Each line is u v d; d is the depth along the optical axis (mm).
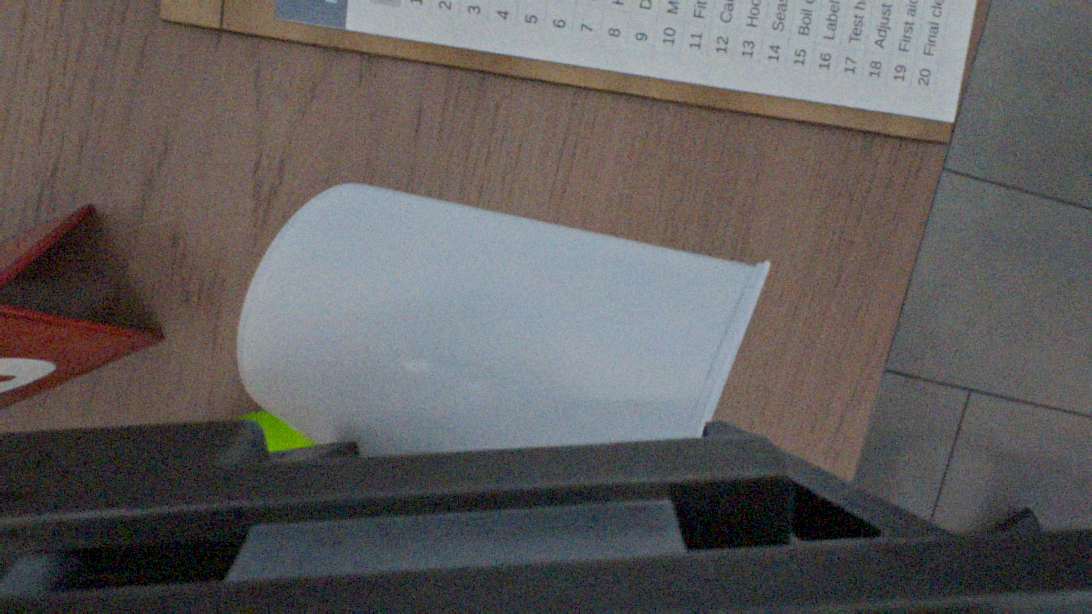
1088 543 61
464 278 122
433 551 67
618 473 72
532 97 300
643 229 313
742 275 121
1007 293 1126
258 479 74
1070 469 1180
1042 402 1158
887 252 327
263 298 131
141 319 293
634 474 72
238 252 294
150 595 60
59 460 78
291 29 283
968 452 1154
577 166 306
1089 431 1174
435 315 119
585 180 307
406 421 119
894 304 331
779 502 73
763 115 310
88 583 76
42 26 275
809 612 56
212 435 82
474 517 71
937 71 315
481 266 123
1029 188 1107
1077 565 59
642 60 300
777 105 310
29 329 228
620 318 113
